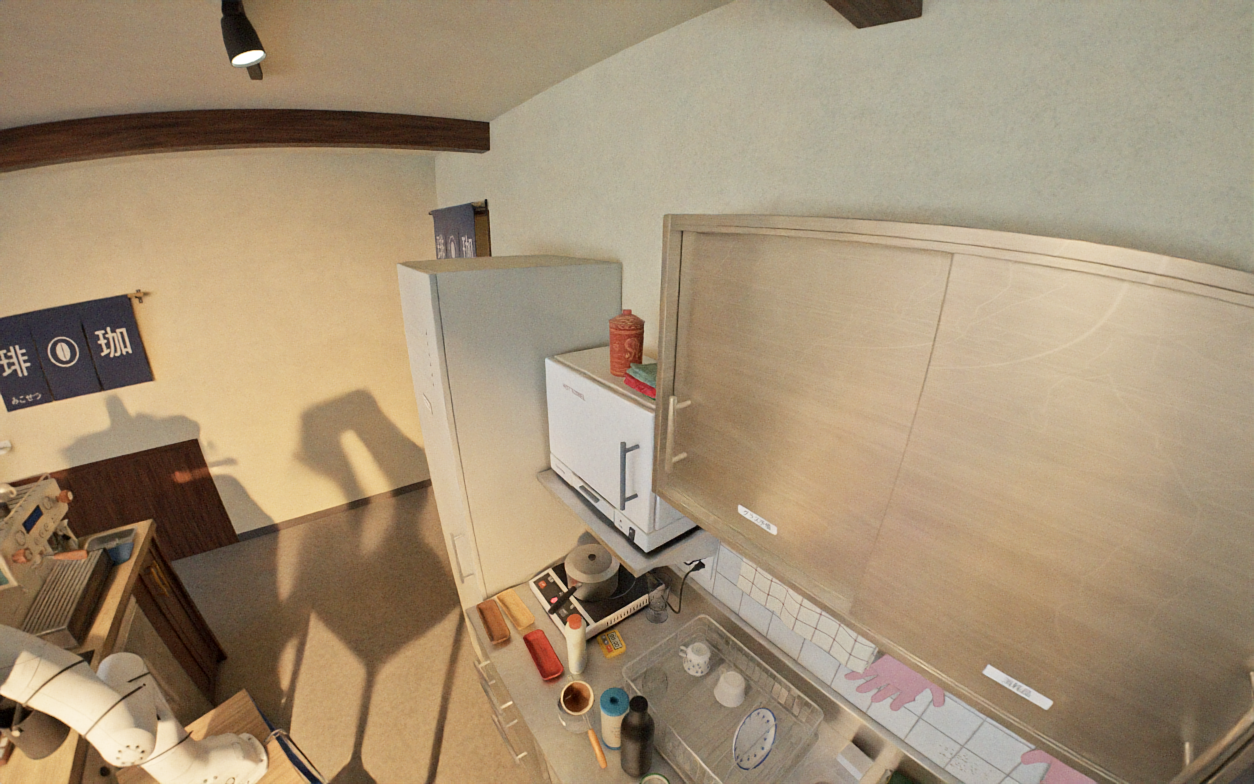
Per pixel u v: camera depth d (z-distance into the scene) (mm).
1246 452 194
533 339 1104
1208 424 215
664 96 946
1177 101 311
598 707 948
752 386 594
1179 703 228
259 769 681
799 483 562
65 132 814
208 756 606
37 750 464
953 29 481
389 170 2400
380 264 2548
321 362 2482
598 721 914
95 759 594
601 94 1124
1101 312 265
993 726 606
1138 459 257
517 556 1283
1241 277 182
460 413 1033
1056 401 303
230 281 2019
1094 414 280
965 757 651
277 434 2410
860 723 822
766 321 552
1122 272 245
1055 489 312
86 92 697
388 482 2993
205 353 2025
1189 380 222
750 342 580
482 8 766
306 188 2137
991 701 372
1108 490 278
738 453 641
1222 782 183
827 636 797
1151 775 239
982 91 481
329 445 2648
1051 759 510
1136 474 259
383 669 1751
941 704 680
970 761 643
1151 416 247
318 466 2632
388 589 2218
